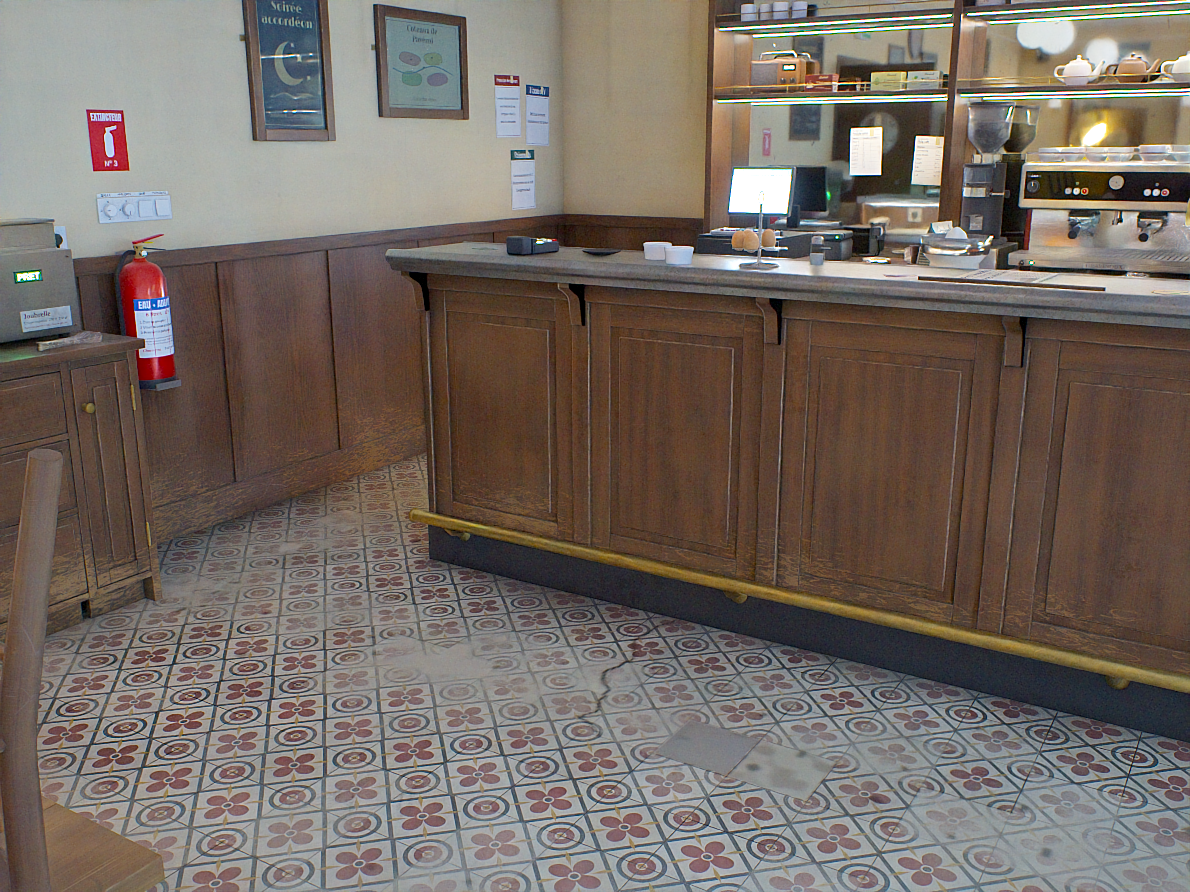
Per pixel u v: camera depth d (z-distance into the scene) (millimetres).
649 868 2298
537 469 3684
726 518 3345
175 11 3946
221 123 4175
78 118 3693
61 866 1098
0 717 888
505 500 3786
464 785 2597
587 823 2451
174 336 4127
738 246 3141
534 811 2495
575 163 6061
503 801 2533
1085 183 4331
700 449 3340
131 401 3471
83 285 3780
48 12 3559
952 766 2672
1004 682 2984
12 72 3488
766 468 3220
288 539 4223
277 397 4591
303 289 4631
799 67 5142
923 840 2388
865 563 3139
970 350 2852
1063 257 4361
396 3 4860
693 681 3098
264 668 3181
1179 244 4340
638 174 5874
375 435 5123
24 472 3201
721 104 5379
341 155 4709
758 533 3282
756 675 3132
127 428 3472
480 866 2305
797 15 5115
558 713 2925
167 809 2506
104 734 2826
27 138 3557
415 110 5007
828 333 3044
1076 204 4368
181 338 4154
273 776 2636
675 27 5582
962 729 2841
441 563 3977
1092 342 2683
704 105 5593
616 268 3183
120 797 2552
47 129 3609
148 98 3902
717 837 2400
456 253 3493
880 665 3165
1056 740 2787
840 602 3073
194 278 4167
